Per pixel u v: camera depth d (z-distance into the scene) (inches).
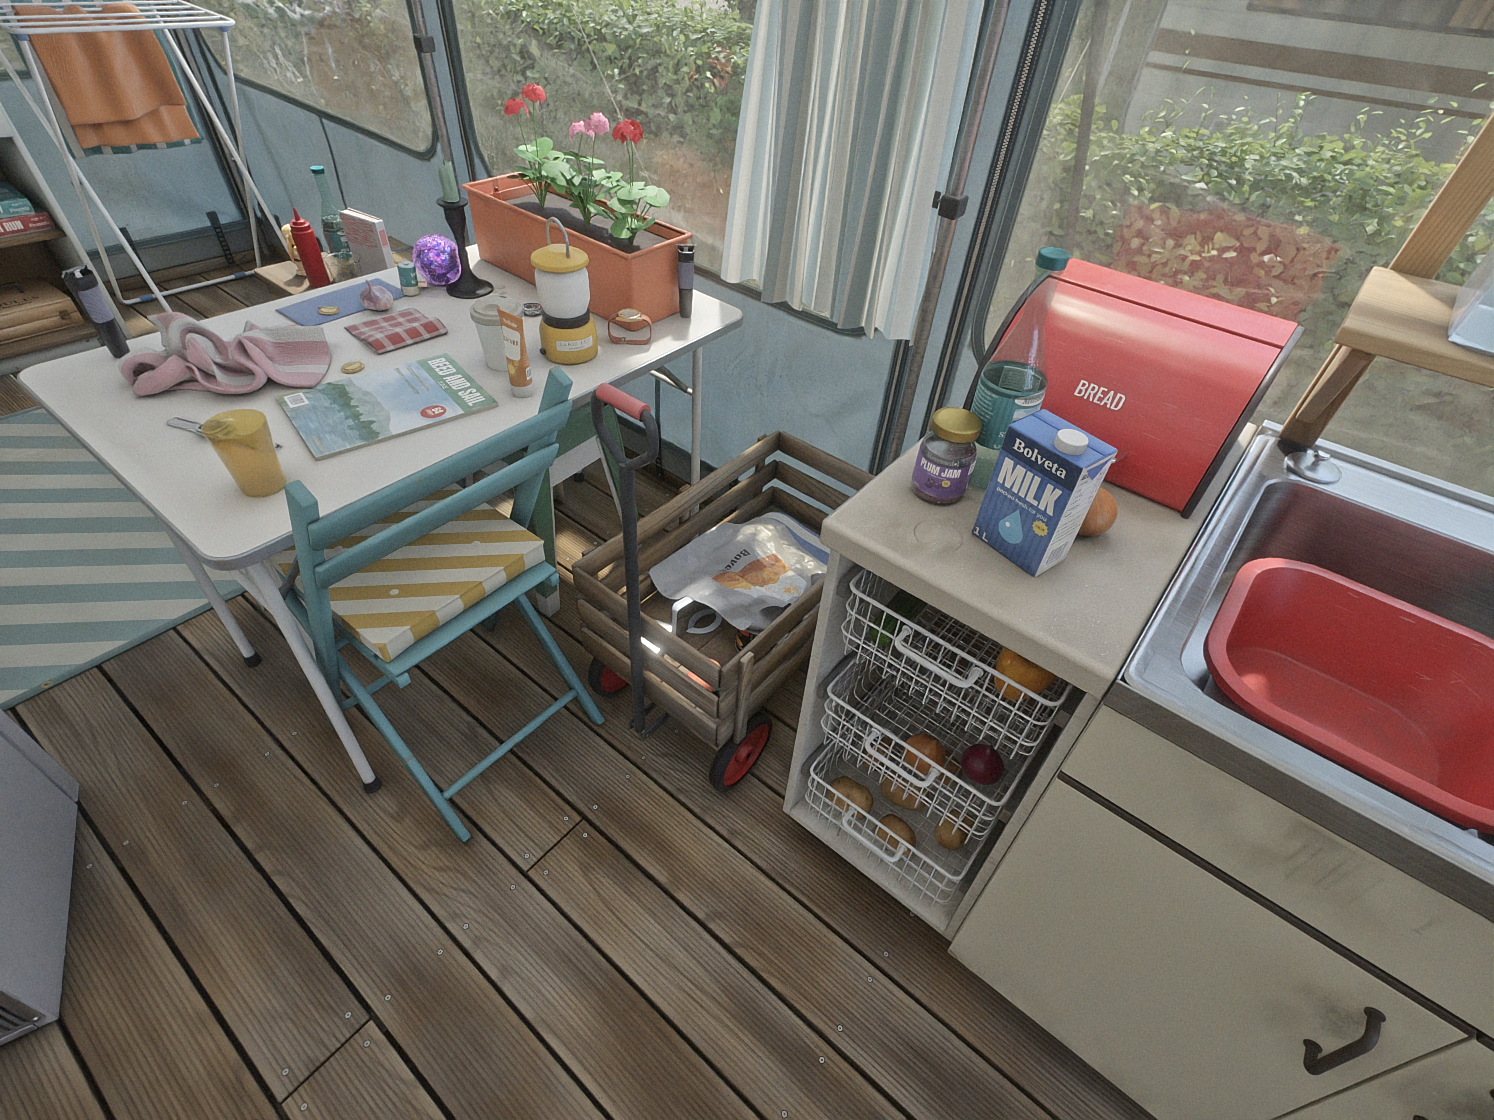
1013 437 31.45
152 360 48.23
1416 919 27.30
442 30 75.80
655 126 182.09
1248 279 120.59
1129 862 34.83
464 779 56.84
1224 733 27.77
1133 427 37.58
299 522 35.24
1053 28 43.69
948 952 49.44
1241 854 30.62
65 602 71.30
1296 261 109.27
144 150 111.40
